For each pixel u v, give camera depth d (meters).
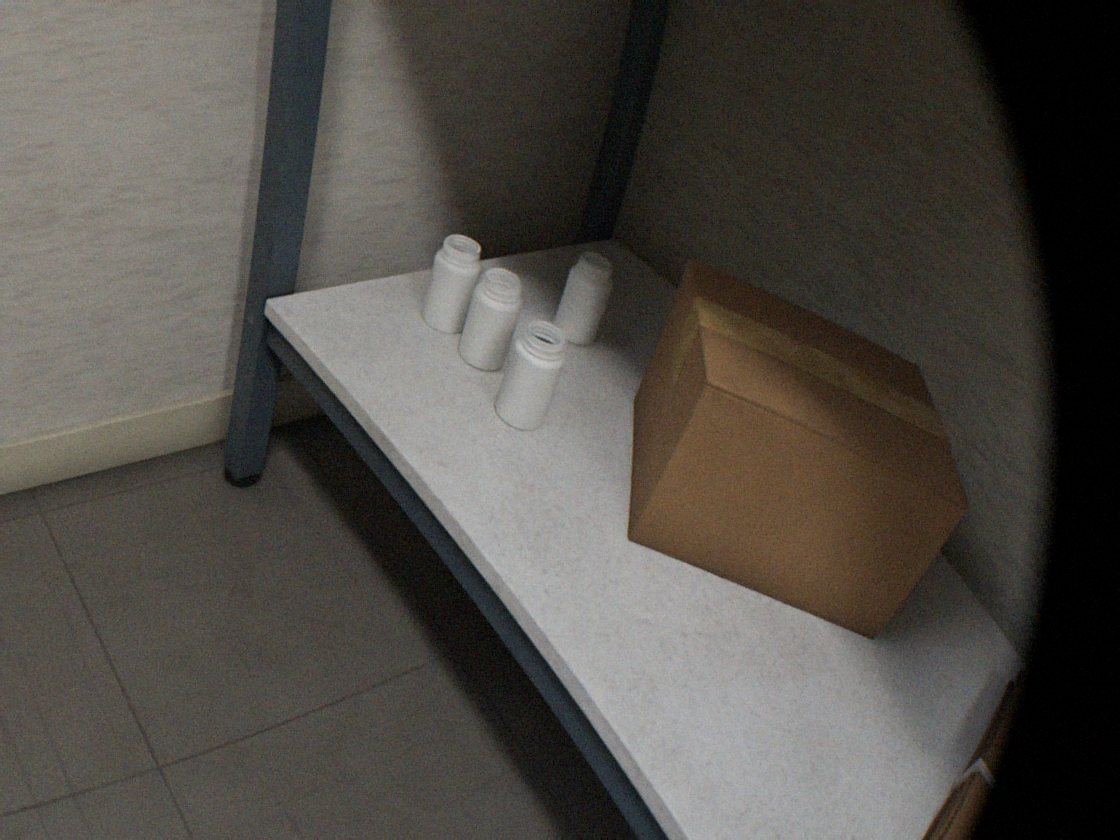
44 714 0.807
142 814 0.727
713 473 0.532
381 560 0.934
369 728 0.779
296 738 0.777
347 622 0.874
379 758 0.754
